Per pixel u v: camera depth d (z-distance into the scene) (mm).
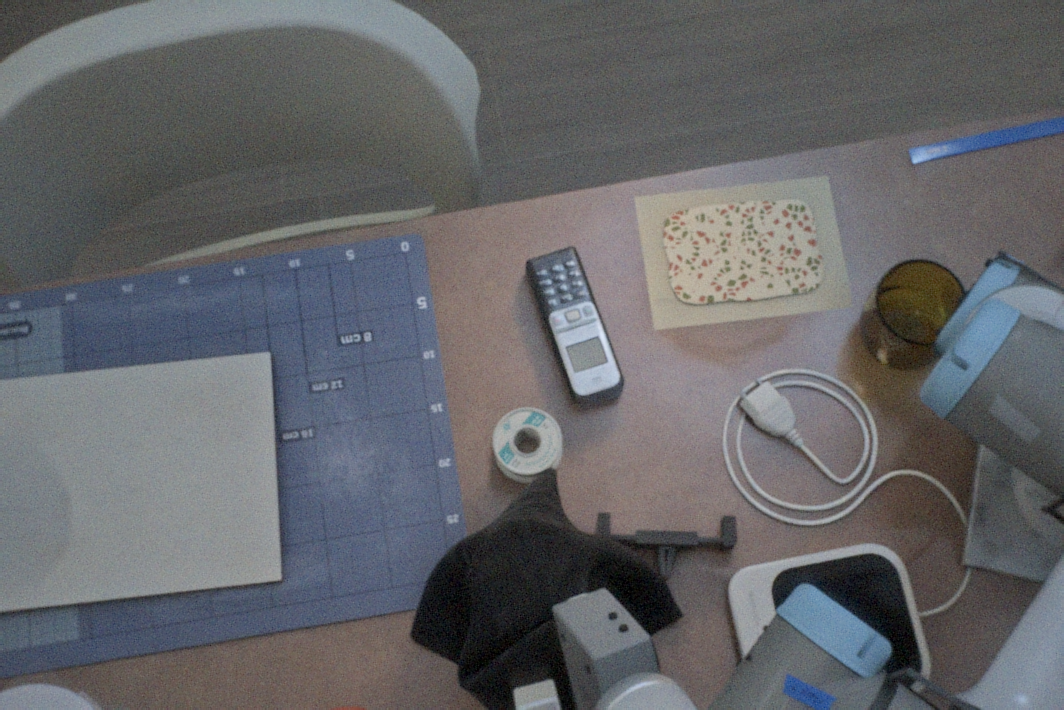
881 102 2073
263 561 1091
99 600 1080
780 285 1178
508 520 1022
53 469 1111
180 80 1191
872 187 1210
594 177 2028
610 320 1169
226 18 1152
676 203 1203
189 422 1125
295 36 1173
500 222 1195
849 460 1134
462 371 1153
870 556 1089
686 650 1084
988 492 1112
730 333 1166
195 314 1162
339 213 2005
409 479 1121
